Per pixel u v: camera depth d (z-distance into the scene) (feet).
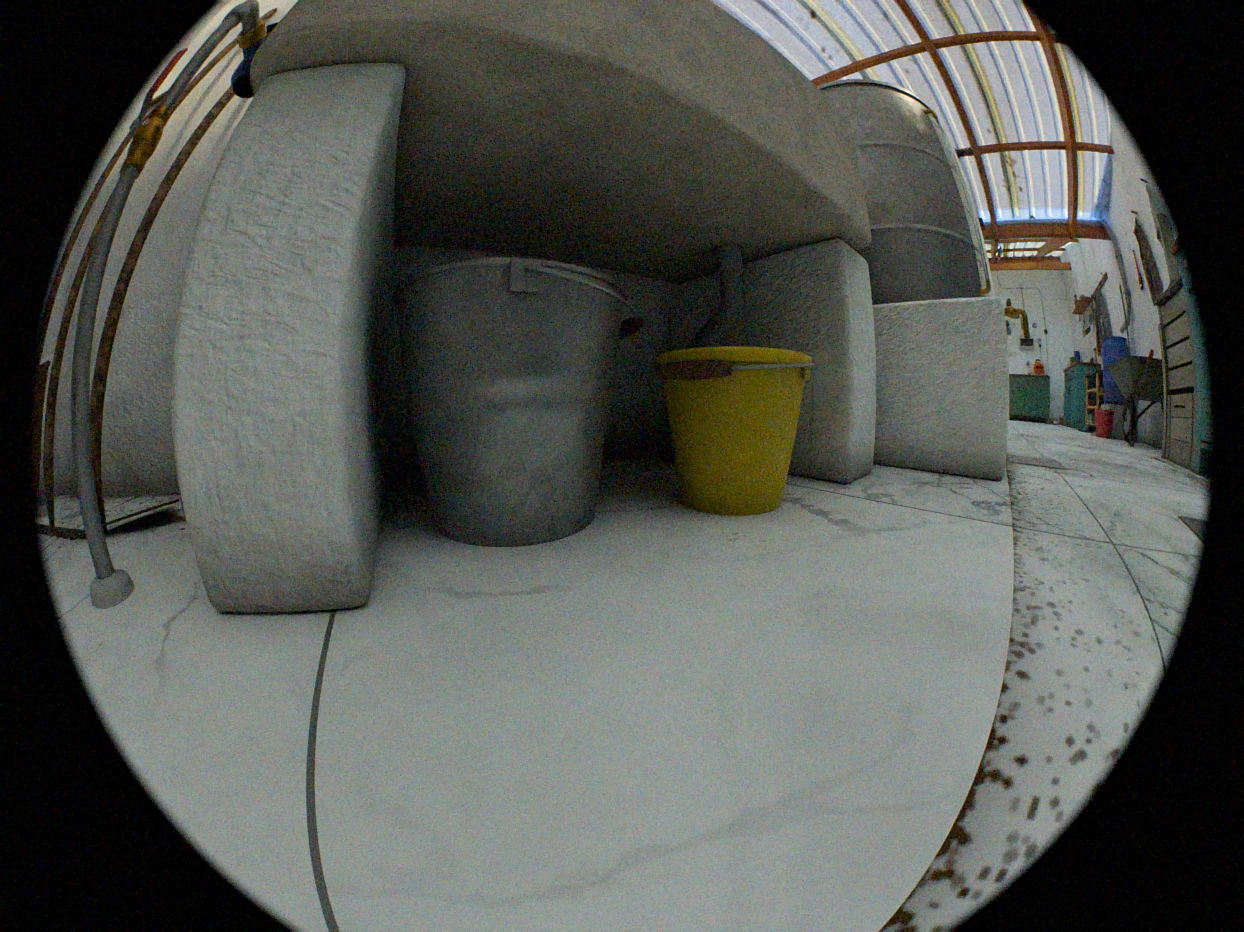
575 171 1.223
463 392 0.937
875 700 0.369
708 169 1.187
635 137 1.004
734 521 1.284
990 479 1.508
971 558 0.712
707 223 1.689
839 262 1.618
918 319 1.867
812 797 0.238
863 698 0.382
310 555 0.543
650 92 0.764
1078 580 0.361
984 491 1.315
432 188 1.196
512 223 1.656
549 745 0.363
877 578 0.744
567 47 0.574
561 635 0.630
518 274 0.863
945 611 0.528
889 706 0.346
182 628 0.284
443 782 0.269
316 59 0.318
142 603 0.236
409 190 1.166
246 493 0.460
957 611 0.511
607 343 1.146
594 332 1.068
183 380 0.350
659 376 1.344
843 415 1.718
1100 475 1.050
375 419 1.198
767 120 0.994
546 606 0.734
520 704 0.438
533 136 0.968
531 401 0.984
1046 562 0.521
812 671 0.476
